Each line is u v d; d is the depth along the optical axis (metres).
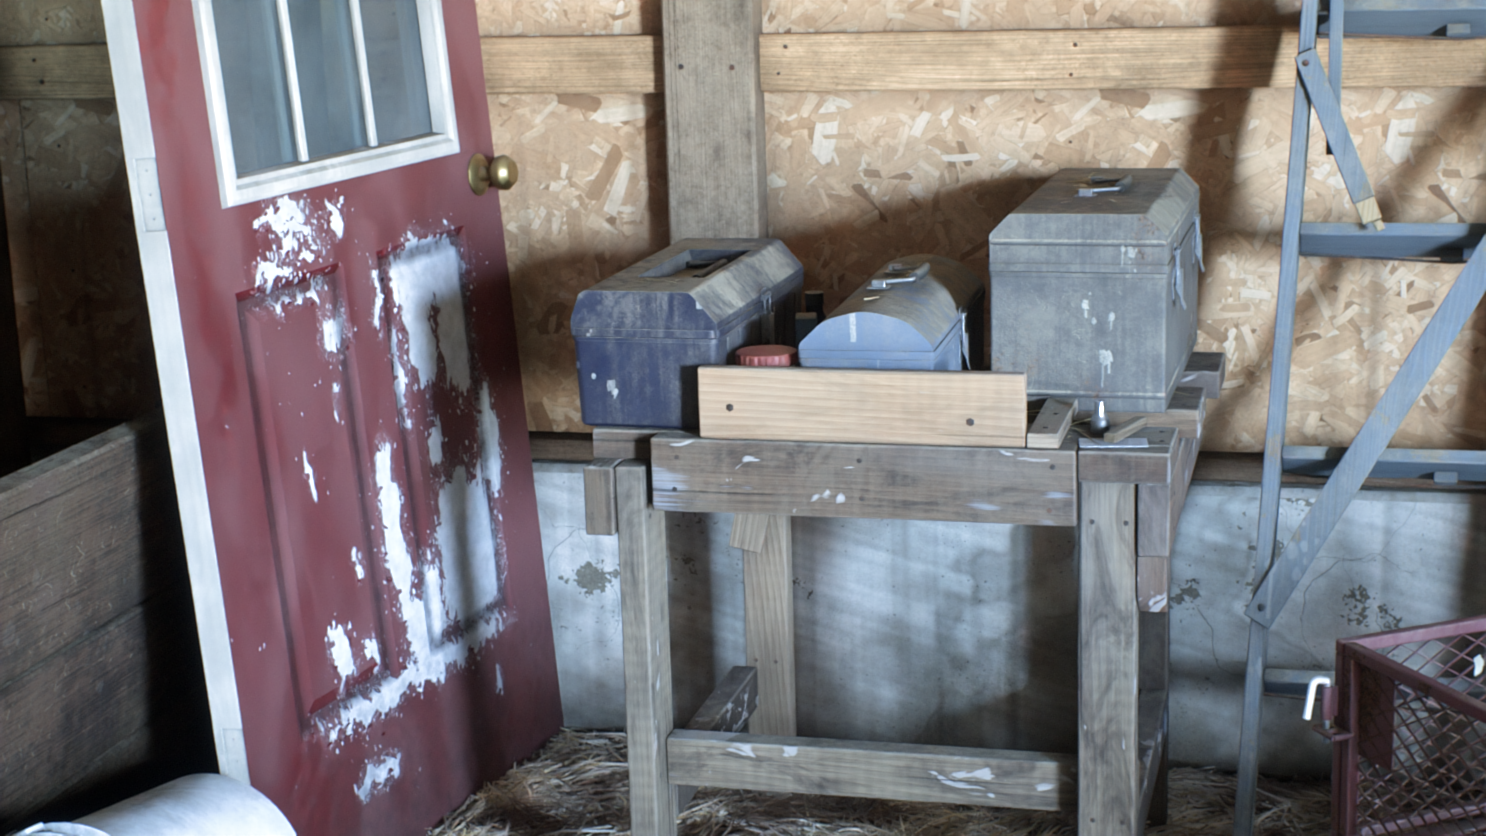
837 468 2.807
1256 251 3.441
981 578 3.616
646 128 3.636
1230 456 3.501
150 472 3.127
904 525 3.628
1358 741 2.530
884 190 3.562
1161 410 2.902
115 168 3.885
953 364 2.956
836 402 2.795
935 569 3.632
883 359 2.807
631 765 2.972
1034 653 3.622
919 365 2.800
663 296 2.861
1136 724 2.816
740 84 3.506
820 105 3.557
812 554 3.677
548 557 3.795
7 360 3.911
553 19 3.634
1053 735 3.645
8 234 3.965
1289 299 3.142
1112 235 2.869
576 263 3.716
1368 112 3.356
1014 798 2.900
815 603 3.695
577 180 3.684
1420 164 3.354
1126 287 2.878
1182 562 3.530
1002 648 3.633
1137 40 3.379
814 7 3.526
